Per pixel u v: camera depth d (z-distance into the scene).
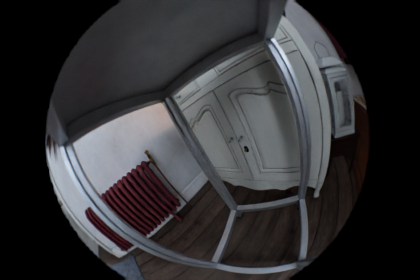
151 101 0.314
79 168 0.087
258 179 0.609
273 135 0.420
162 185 0.747
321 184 0.297
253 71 0.329
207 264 0.218
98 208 0.095
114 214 0.120
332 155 0.312
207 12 0.081
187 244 0.512
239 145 0.573
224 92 0.462
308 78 0.202
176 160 1.059
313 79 0.185
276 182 0.524
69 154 0.068
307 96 0.239
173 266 0.298
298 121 0.249
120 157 0.697
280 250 0.213
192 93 0.583
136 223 0.511
